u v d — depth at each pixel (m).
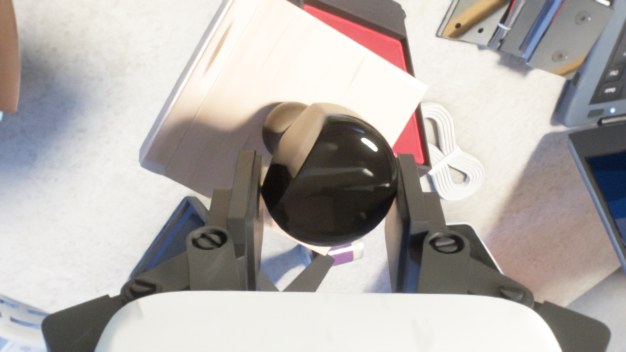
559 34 0.507
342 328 0.148
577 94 0.588
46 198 0.487
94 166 0.483
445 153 0.592
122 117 0.463
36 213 0.493
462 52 0.529
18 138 0.444
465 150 0.612
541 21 0.512
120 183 0.502
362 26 0.438
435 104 0.551
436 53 0.521
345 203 0.204
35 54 0.407
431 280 0.176
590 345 0.166
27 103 0.428
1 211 0.480
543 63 0.522
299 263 0.642
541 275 0.832
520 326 0.151
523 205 0.708
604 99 0.606
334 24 0.422
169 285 0.181
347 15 0.431
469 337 0.147
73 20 0.401
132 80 0.446
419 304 0.158
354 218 0.206
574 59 0.521
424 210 0.198
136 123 0.470
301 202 0.201
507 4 0.499
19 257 0.517
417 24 0.495
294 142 0.214
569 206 0.743
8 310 0.876
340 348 0.142
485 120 0.594
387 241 0.231
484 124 0.597
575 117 0.609
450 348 0.143
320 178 0.200
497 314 0.155
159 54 0.439
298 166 0.201
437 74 0.536
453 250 0.187
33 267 0.529
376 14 0.447
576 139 0.610
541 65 0.524
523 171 0.666
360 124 0.201
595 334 0.170
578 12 0.496
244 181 0.209
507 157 0.641
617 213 0.582
